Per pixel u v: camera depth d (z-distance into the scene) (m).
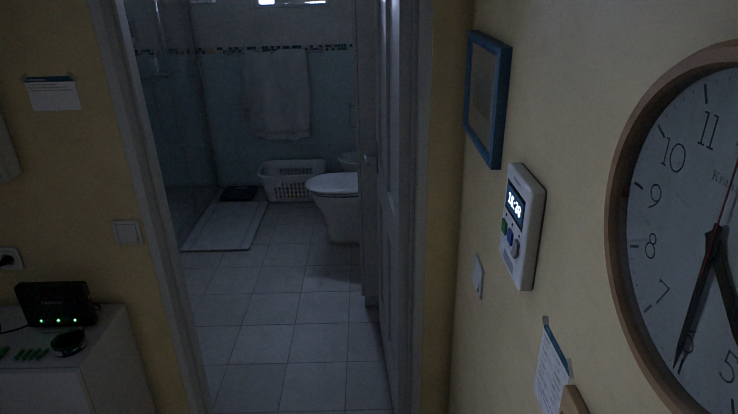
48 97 1.289
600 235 0.570
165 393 1.748
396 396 2.000
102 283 1.544
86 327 1.470
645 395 0.484
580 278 0.627
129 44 1.313
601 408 0.578
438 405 1.785
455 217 1.453
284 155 4.421
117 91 1.285
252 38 3.985
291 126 4.144
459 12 1.208
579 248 0.628
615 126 0.529
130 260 1.508
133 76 1.331
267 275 3.204
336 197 3.310
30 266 1.514
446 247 1.497
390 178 1.902
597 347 0.585
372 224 2.647
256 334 2.681
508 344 0.967
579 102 0.617
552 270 0.723
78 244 1.482
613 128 0.534
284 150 4.400
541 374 0.780
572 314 0.655
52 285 1.395
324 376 2.389
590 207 0.594
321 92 4.179
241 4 3.874
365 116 2.389
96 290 1.555
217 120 4.277
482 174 1.150
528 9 0.800
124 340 1.565
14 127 1.324
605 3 0.544
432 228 1.468
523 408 0.880
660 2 0.443
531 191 0.738
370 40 2.237
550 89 0.713
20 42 1.230
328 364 2.462
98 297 1.567
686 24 0.408
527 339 0.848
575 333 0.647
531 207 0.745
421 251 1.504
